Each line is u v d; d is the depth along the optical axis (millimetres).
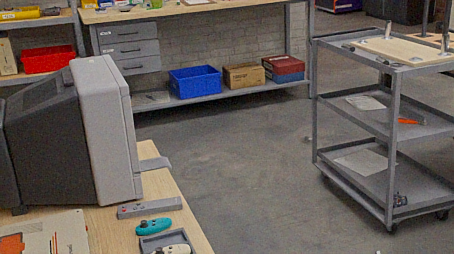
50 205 1467
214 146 3601
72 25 4021
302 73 4315
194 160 3412
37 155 1358
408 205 2411
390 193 2346
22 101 1438
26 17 3547
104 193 1408
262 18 4535
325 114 4040
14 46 3944
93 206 1446
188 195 2986
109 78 1392
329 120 3920
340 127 3783
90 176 1391
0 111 1420
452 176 3023
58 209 1444
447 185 2612
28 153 1355
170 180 1560
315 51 2773
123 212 1370
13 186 1386
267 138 3675
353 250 2425
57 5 3943
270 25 4585
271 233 2586
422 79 4690
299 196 2903
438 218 2634
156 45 3774
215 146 3600
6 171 1365
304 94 4509
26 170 1373
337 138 3605
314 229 2598
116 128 1355
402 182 2669
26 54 3893
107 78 1394
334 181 2820
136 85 4360
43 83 1519
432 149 3362
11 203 1399
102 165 1378
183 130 3907
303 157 3358
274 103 4342
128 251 1240
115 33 3647
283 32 4651
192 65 4466
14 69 3678
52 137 1342
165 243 1250
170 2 3943
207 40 4436
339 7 7675
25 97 1461
